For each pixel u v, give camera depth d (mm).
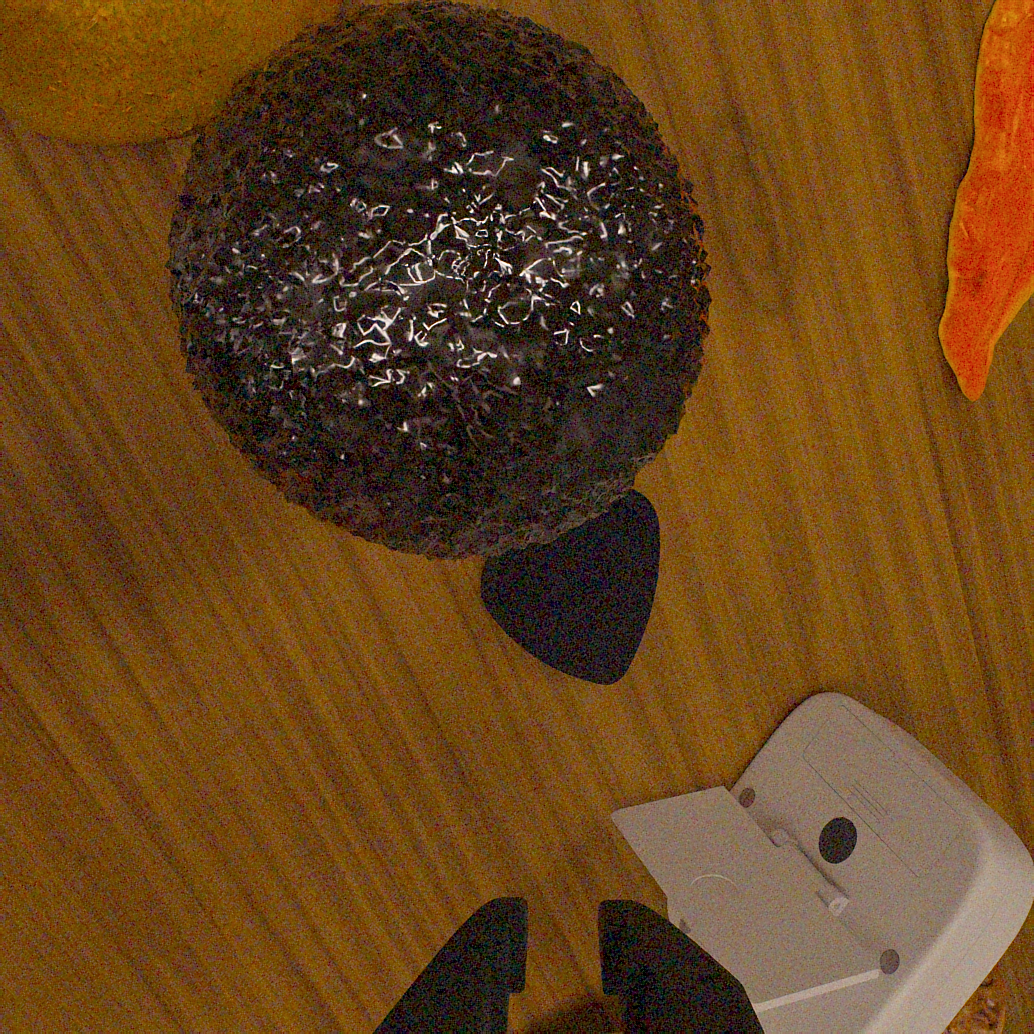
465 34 177
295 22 196
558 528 190
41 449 249
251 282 169
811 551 324
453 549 184
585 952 350
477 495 175
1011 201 295
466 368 167
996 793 383
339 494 177
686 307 184
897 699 354
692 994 172
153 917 298
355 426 169
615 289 174
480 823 321
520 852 329
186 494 263
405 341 165
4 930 286
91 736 276
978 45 286
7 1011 295
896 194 293
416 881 321
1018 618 358
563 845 333
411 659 296
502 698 309
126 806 285
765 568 321
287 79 174
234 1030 319
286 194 167
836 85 278
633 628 306
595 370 174
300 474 177
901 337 309
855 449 317
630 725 325
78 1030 303
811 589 329
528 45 179
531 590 292
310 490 181
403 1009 169
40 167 231
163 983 306
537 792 323
